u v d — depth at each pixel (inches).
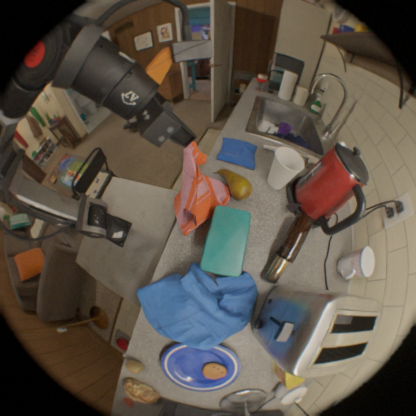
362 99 9.89
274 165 13.61
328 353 3.44
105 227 11.68
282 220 14.41
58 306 19.59
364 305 3.64
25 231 29.45
